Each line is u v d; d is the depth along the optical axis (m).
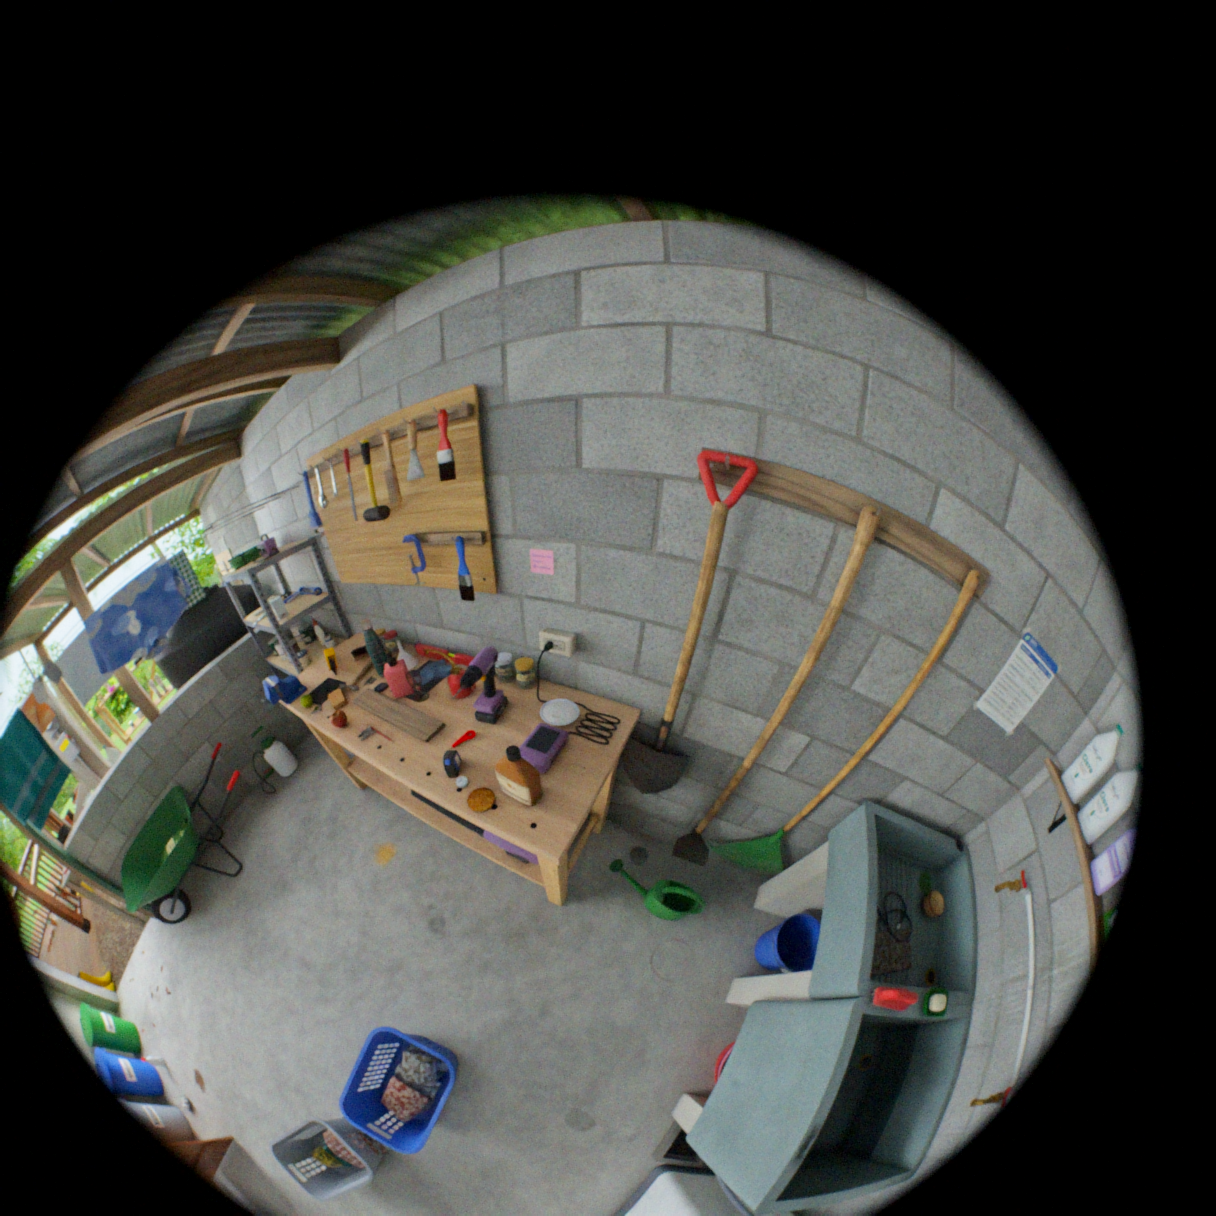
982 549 0.218
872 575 0.451
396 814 1.784
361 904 1.404
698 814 1.362
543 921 1.402
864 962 0.469
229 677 1.469
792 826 1.033
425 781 0.895
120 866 0.736
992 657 0.330
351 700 1.155
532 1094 0.836
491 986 1.185
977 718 0.438
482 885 1.520
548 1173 0.525
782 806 1.080
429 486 0.739
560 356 0.367
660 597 0.775
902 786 0.725
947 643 0.412
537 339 0.335
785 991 0.745
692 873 1.539
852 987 0.447
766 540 0.540
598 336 0.303
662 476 0.541
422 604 1.192
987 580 0.218
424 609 1.210
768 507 0.484
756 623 0.695
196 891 1.239
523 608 1.004
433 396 0.511
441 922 1.381
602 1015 1.096
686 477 0.520
